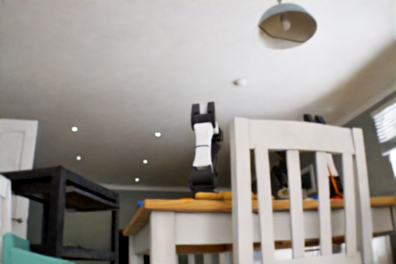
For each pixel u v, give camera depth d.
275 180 6.355
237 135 0.840
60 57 3.082
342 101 4.146
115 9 2.548
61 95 3.751
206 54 3.166
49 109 4.054
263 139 0.859
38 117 4.246
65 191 1.648
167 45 3.015
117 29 2.772
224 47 3.072
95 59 3.152
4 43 2.809
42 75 3.344
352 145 0.940
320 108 4.317
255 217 1.018
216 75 3.515
